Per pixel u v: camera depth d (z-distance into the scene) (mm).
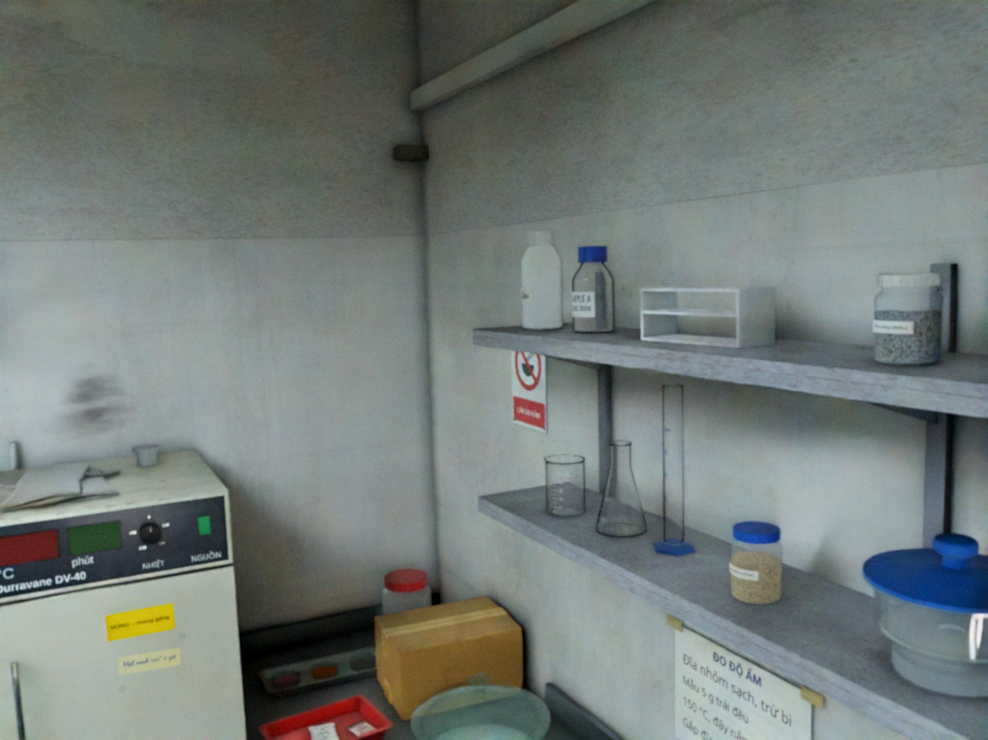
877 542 1073
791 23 1131
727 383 1298
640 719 1570
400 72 2237
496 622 1942
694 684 1414
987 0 891
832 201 1095
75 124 1896
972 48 910
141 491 1638
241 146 2067
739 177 1240
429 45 2184
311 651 2179
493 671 1890
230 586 1648
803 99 1123
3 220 1847
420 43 2234
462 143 2054
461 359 2155
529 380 1844
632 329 1438
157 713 1602
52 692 1514
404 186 2268
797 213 1149
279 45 2088
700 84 1298
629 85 1455
